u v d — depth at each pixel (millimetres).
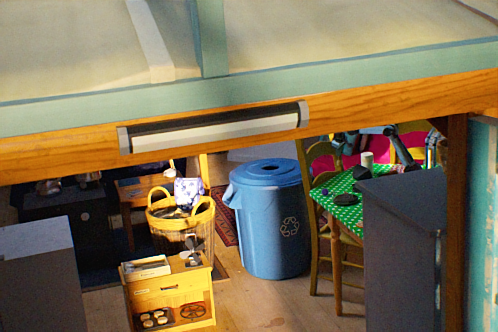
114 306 4491
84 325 3464
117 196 6018
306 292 4452
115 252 5309
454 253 1385
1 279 3267
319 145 4312
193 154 1077
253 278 4708
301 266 4675
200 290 4063
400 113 1159
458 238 1335
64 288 3377
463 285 1363
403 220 1884
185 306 4318
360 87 1125
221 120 1049
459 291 1366
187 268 4034
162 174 5688
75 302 3415
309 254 4757
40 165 1015
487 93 1196
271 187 4382
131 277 3922
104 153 1037
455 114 1300
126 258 5183
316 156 4280
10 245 3420
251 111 1065
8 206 6609
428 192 1986
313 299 4356
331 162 5863
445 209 1852
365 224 2144
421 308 1864
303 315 4176
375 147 5995
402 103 1155
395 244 1958
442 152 2083
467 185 1220
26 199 4939
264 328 4070
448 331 1461
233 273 4808
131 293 3942
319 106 1114
